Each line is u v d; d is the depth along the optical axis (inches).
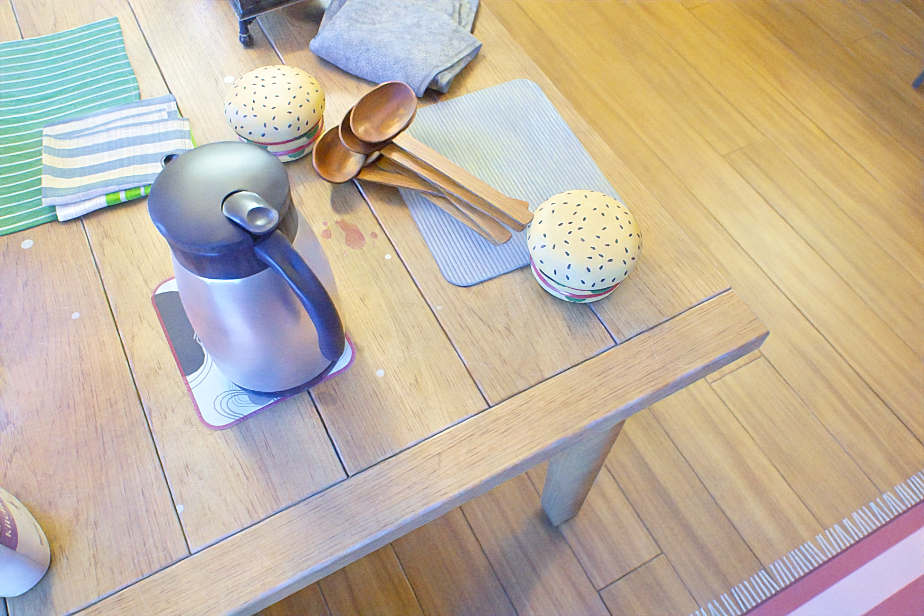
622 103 78.04
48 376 27.33
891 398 59.54
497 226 29.17
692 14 86.15
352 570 52.45
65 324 28.54
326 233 30.88
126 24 38.35
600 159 33.12
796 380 60.42
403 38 35.58
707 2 87.25
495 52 37.07
